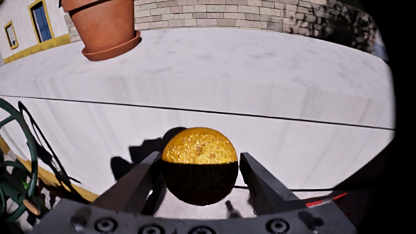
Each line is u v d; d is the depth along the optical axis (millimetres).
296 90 243
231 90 278
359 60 299
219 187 151
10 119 476
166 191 477
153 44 420
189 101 313
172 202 450
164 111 377
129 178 125
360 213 284
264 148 369
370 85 221
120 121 437
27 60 648
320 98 236
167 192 474
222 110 306
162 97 322
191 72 294
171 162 163
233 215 401
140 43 440
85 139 552
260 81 256
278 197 93
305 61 296
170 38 438
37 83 407
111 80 328
